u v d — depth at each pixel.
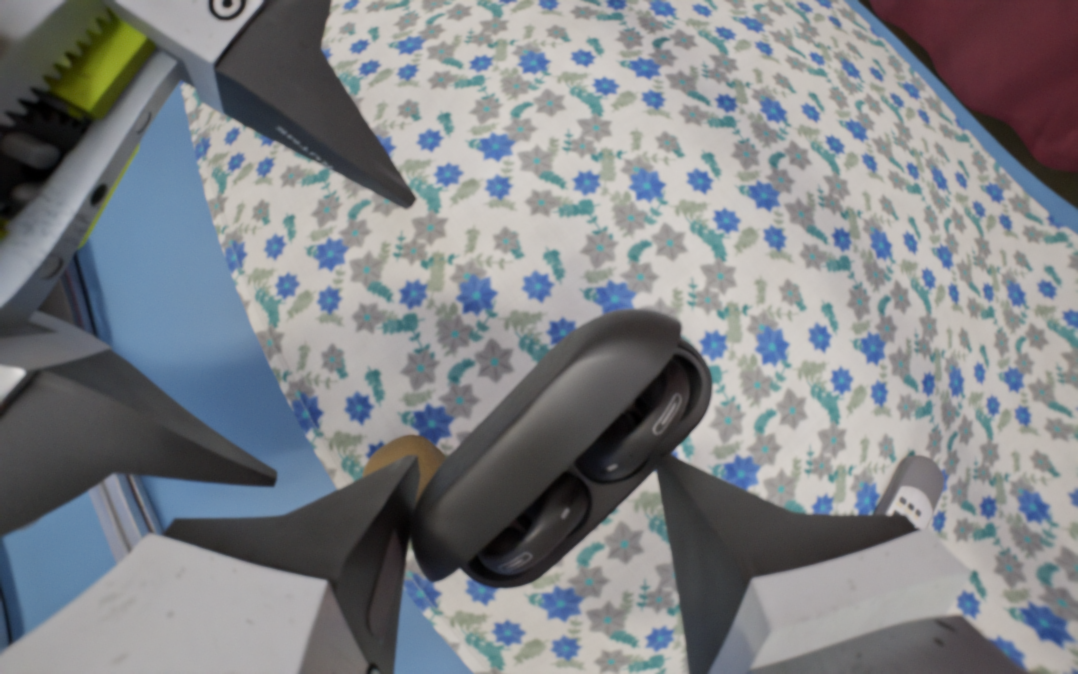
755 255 0.335
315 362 0.322
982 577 0.277
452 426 0.313
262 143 0.361
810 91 0.369
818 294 0.329
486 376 0.319
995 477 0.294
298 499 0.303
